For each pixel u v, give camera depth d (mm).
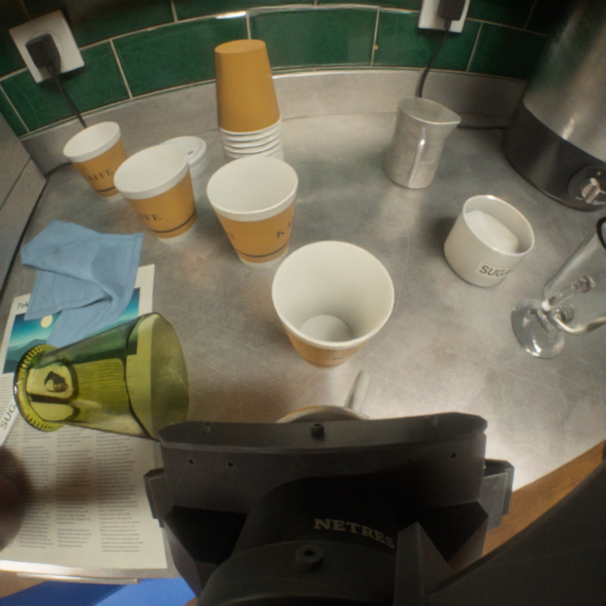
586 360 256
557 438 220
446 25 351
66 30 274
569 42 247
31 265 323
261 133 337
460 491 86
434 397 249
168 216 299
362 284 235
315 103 466
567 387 244
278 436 93
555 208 376
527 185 401
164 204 282
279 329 286
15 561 166
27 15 246
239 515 93
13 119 351
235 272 319
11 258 329
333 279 248
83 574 170
